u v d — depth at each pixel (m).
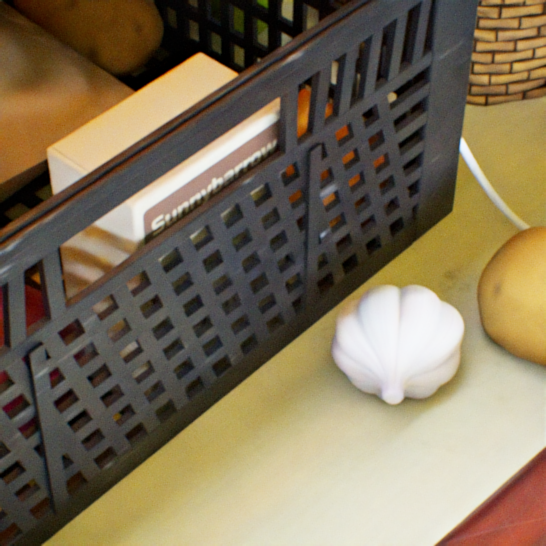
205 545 0.594
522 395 0.650
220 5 0.772
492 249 0.716
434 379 0.621
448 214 0.732
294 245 0.630
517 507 0.528
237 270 0.604
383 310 0.611
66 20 0.770
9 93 0.668
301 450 0.628
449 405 0.646
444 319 0.619
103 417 0.581
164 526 0.601
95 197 0.500
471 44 0.661
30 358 0.522
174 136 0.519
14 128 0.666
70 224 0.504
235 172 0.582
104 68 0.778
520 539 0.518
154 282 0.562
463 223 0.729
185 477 0.618
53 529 0.594
